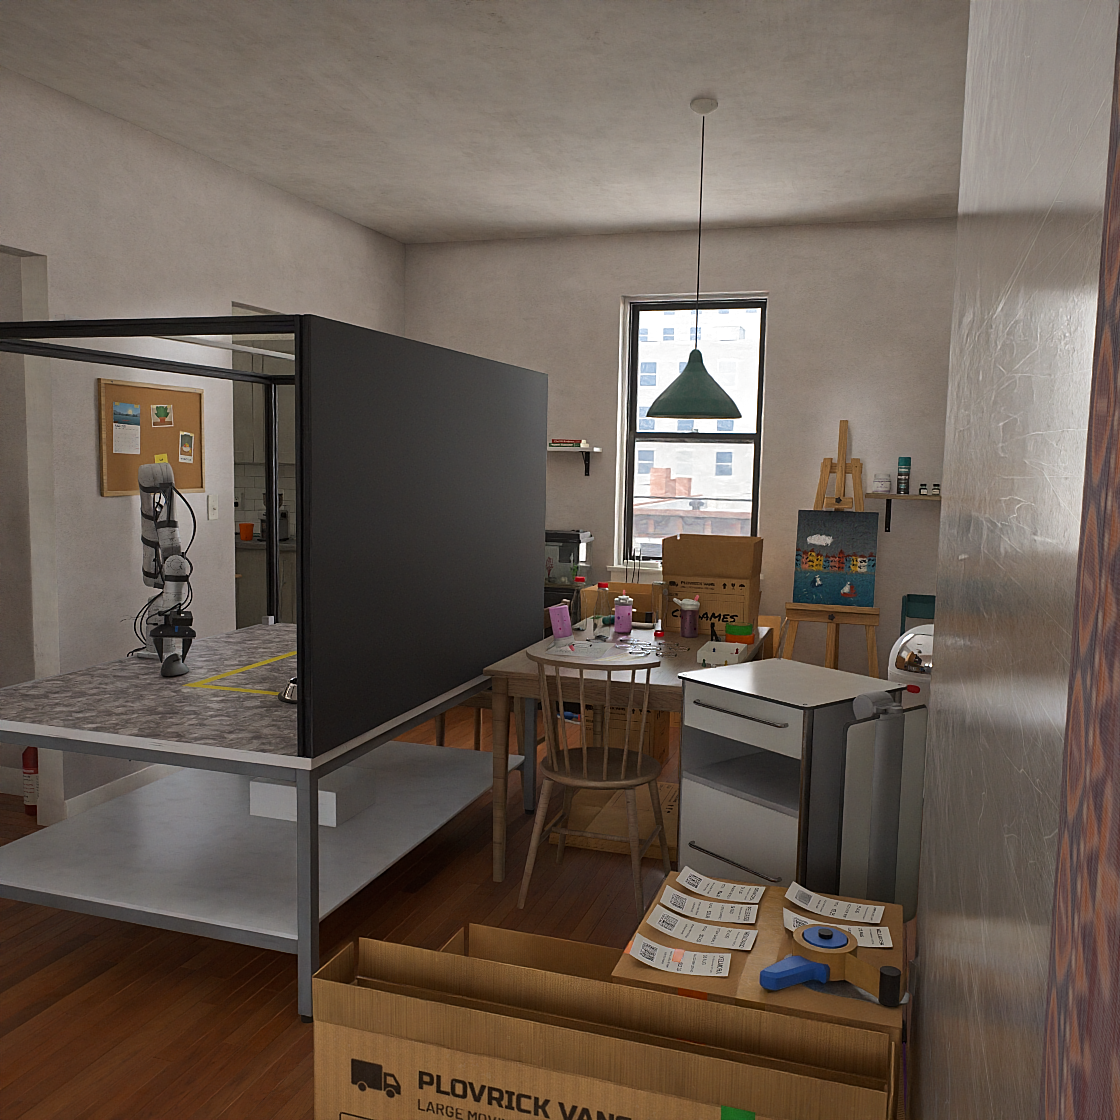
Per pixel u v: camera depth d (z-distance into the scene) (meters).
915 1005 1.869
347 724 2.699
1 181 3.522
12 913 3.225
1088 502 0.383
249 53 3.346
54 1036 2.557
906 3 2.884
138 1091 2.346
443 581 3.224
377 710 2.853
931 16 2.965
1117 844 0.293
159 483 3.480
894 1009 1.611
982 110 1.295
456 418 3.253
